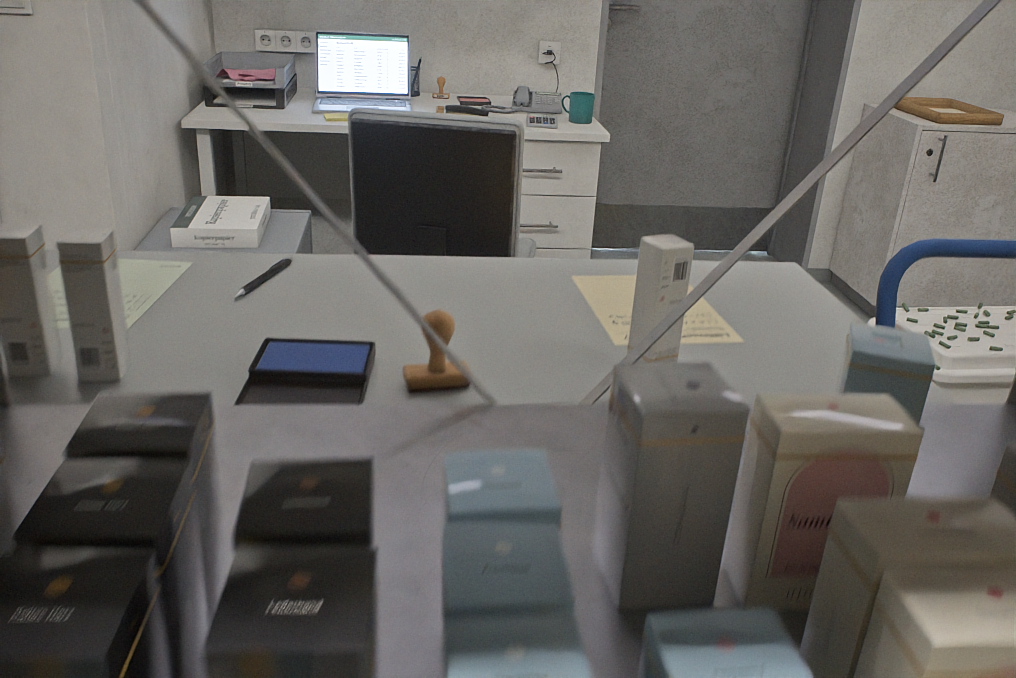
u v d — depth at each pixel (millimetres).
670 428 443
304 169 3326
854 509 387
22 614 291
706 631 356
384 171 2161
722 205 4040
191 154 2870
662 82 3781
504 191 2152
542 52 3315
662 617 362
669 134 3878
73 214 2117
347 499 359
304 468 378
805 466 457
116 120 2139
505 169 2125
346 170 3343
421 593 494
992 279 3445
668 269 846
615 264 1192
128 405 418
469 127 2092
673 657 342
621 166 3915
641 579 481
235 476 587
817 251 3791
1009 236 3375
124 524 337
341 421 659
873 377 619
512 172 2128
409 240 2243
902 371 611
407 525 549
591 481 605
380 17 3222
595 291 1096
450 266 1150
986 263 3413
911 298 3442
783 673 337
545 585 375
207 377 837
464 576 378
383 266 1136
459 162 2129
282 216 2556
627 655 459
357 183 2184
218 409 665
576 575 515
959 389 2404
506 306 1037
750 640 352
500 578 378
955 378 2350
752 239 667
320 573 317
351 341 891
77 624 288
